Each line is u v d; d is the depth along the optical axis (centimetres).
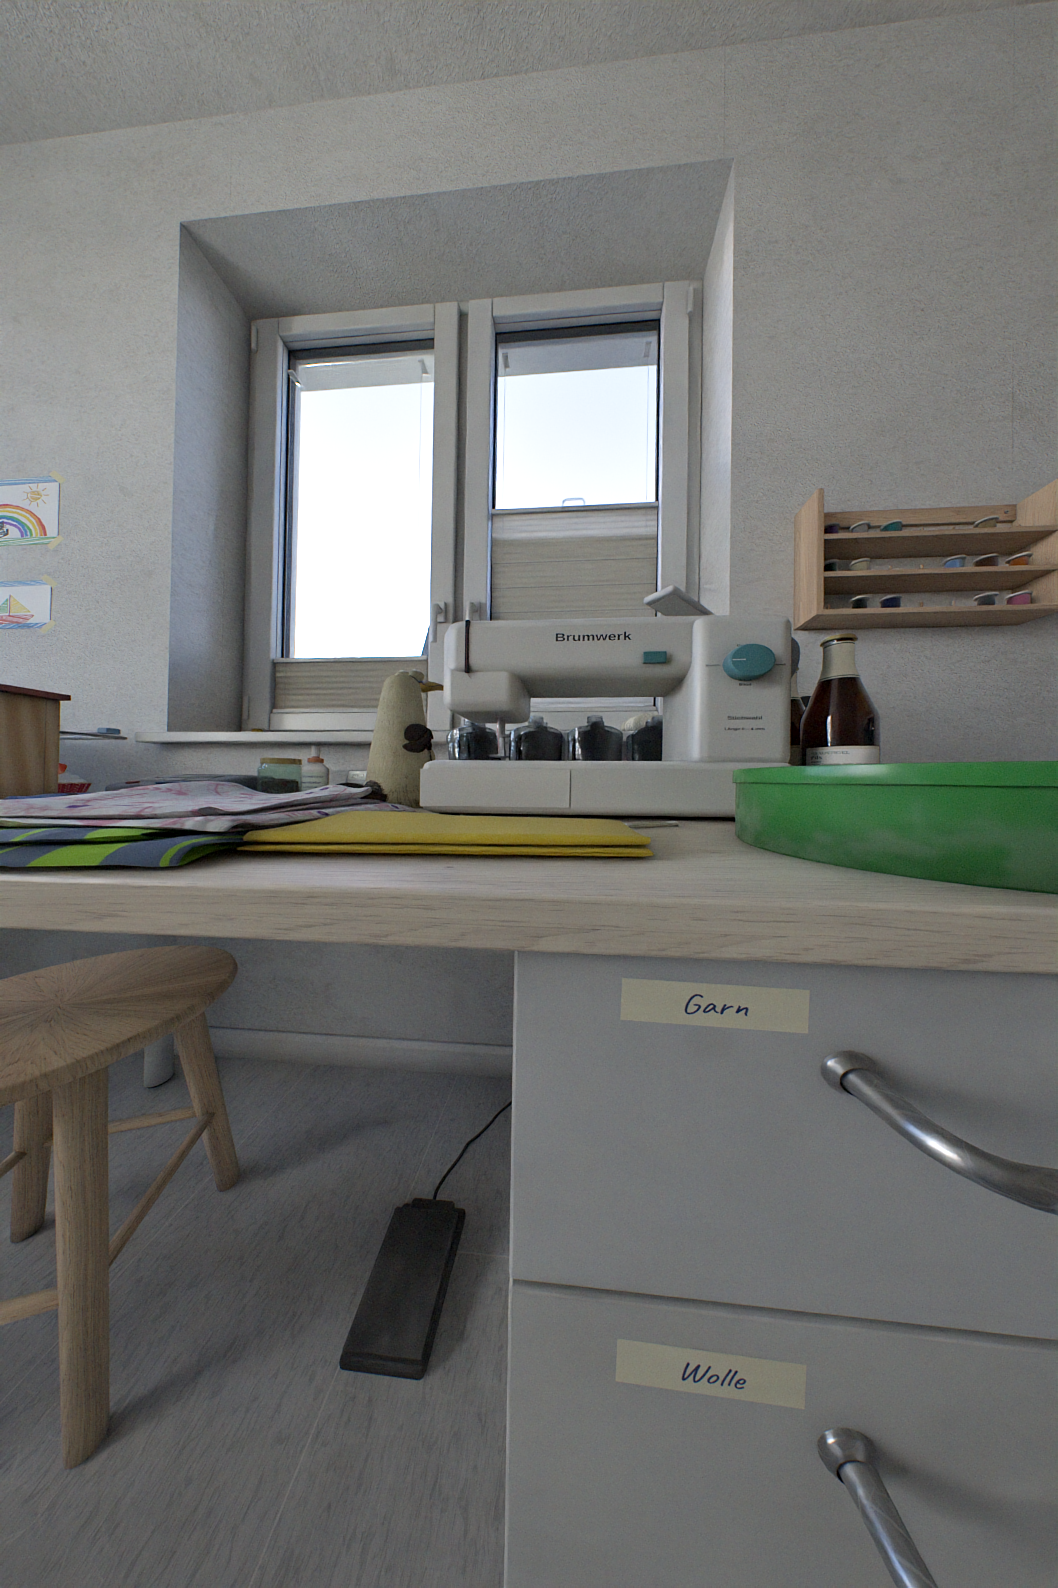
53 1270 43.8
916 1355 13.4
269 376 96.1
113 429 82.4
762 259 72.0
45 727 48.5
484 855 18.5
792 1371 13.7
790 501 71.2
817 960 11.7
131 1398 34.9
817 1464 13.6
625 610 90.6
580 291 90.2
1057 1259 13.1
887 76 70.6
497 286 91.9
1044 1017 13.2
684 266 88.1
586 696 46.0
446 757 75.8
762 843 20.6
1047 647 67.5
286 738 74.2
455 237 83.7
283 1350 37.9
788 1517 13.7
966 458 68.8
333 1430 33.2
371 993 76.4
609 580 90.2
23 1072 31.0
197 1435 32.9
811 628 69.9
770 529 71.4
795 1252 13.7
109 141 83.2
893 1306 13.5
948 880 14.1
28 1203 46.3
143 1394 35.1
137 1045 35.4
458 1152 58.1
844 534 63.9
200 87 77.9
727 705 34.3
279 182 80.0
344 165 78.9
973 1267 13.3
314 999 77.4
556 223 81.5
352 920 12.9
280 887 13.2
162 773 80.5
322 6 69.6
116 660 81.7
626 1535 14.1
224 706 93.6
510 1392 14.5
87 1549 28.0
